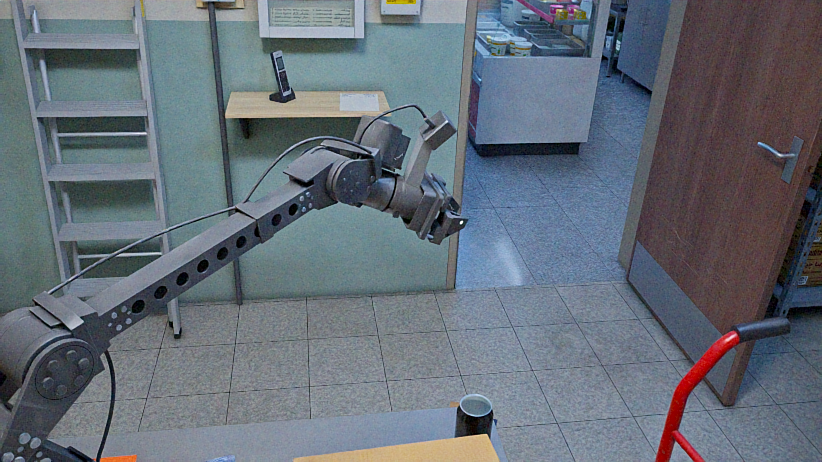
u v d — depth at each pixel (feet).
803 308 10.829
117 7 8.181
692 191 9.253
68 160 8.960
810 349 9.892
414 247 10.408
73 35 8.035
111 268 9.790
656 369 9.347
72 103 8.295
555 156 16.070
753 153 7.968
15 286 9.691
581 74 15.215
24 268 9.583
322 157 2.891
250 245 2.617
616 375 9.201
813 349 9.895
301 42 8.707
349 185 2.887
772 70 7.594
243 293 10.325
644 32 19.905
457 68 9.185
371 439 4.237
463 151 9.777
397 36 8.859
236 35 8.544
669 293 9.936
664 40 10.106
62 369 2.056
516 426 8.286
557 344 9.744
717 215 8.711
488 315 10.298
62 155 8.917
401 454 3.567
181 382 8.720
